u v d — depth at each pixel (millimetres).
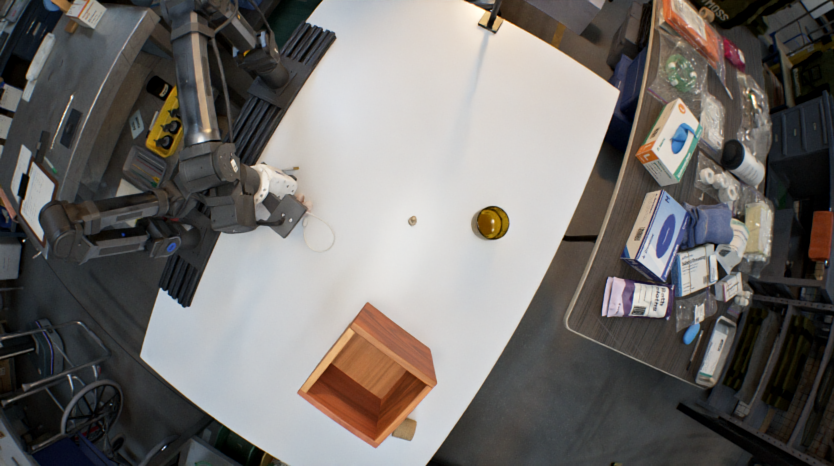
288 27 1493
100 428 1203
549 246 760
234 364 749
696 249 712
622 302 684
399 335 676
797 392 828
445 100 773
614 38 1488
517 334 1467
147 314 1470
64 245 310
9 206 620
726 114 760
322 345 752
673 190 749
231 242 761
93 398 1444
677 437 1431
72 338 1460
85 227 357
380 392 732
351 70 777
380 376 734
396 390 684
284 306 755
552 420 1448
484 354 750
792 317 960
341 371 730
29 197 588
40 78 610
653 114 758
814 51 849
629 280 704
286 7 1499
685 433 1432
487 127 771
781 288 1119
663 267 669
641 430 1439
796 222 1113
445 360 750
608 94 775
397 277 758
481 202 764
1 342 886
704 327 733
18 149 599
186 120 357
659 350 732
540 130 771
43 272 1478
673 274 729
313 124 772
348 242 761
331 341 752
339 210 764
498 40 780
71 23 594
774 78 1384
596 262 742
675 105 683
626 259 719
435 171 767
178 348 750
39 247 586
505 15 1529
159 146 1092
